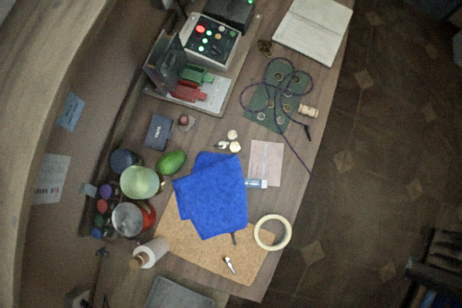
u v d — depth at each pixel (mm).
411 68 1595
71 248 649
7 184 203
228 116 751
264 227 718
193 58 713
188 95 734
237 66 750
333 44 767
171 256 709
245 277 699
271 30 783
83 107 541
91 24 223
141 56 721
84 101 539
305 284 1440
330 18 783
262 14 790
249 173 733
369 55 1599
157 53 574
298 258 1459
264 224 719
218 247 708
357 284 1434
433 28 1644
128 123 751
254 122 749
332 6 789
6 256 194
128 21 572
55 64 217
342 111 1554
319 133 746
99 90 583
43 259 510
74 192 610
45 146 224
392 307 1407
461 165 1513
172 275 855
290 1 797
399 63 1595
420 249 1451
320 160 1521
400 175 1509
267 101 751
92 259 808
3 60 220
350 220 1481
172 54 557
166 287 847
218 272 700
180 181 702
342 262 1453
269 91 756
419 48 1614
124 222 615
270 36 780
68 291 660
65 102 469
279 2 796
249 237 711
